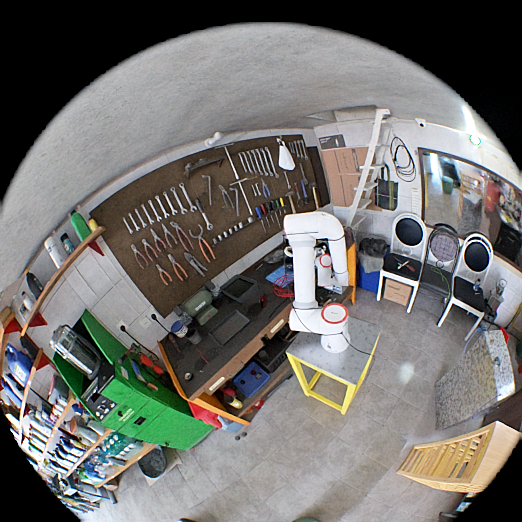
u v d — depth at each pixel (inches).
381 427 40.18
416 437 31.72
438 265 55.93
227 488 37.55
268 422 54.33
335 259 31.31
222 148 36.81
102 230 24.40
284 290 48.14
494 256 25.56
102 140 8.16
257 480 38.90
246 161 42.97
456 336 46.36
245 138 40.11
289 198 59.34
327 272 38.32
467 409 17.91
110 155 13.59
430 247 51.22
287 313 45.99
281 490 34.65
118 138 10.70
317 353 33.53
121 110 5.22
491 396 10.59
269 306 45.97
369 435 40.00
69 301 25.52
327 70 7.00
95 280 30.11
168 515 25.23
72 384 22.67
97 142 7.67
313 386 59.43
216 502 32.97
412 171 39.51
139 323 42.49
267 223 58.47
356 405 49.04
